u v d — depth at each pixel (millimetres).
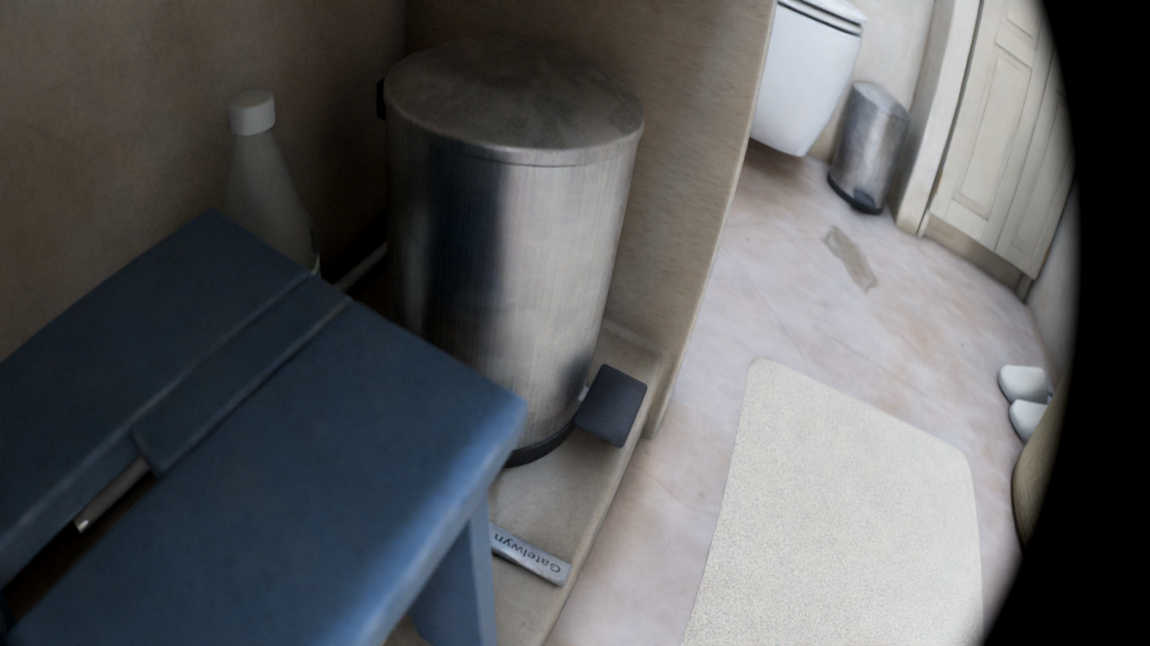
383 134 640
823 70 948
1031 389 657
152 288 260
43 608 120
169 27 343
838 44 907
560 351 419
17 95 240
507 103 341
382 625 157
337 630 150
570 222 358
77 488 169
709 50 445
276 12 436
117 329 233
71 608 125
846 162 1243
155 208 383
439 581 281
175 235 298
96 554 145
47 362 206
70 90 280
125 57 316
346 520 182
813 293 925
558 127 336
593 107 357
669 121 493
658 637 458
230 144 439
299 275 284
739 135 460
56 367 205
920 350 811
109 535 153
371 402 226
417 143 352
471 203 348
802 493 580
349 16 522
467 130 330
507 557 396
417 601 313
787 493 583
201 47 377
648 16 463
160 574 149
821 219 1161
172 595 144
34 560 298
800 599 468
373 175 647
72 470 168
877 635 411
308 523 179
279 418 212
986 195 986
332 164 574
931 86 1041
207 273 275
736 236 1050
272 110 347
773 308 879
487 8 547
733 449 644
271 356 238
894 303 924
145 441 190
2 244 255
